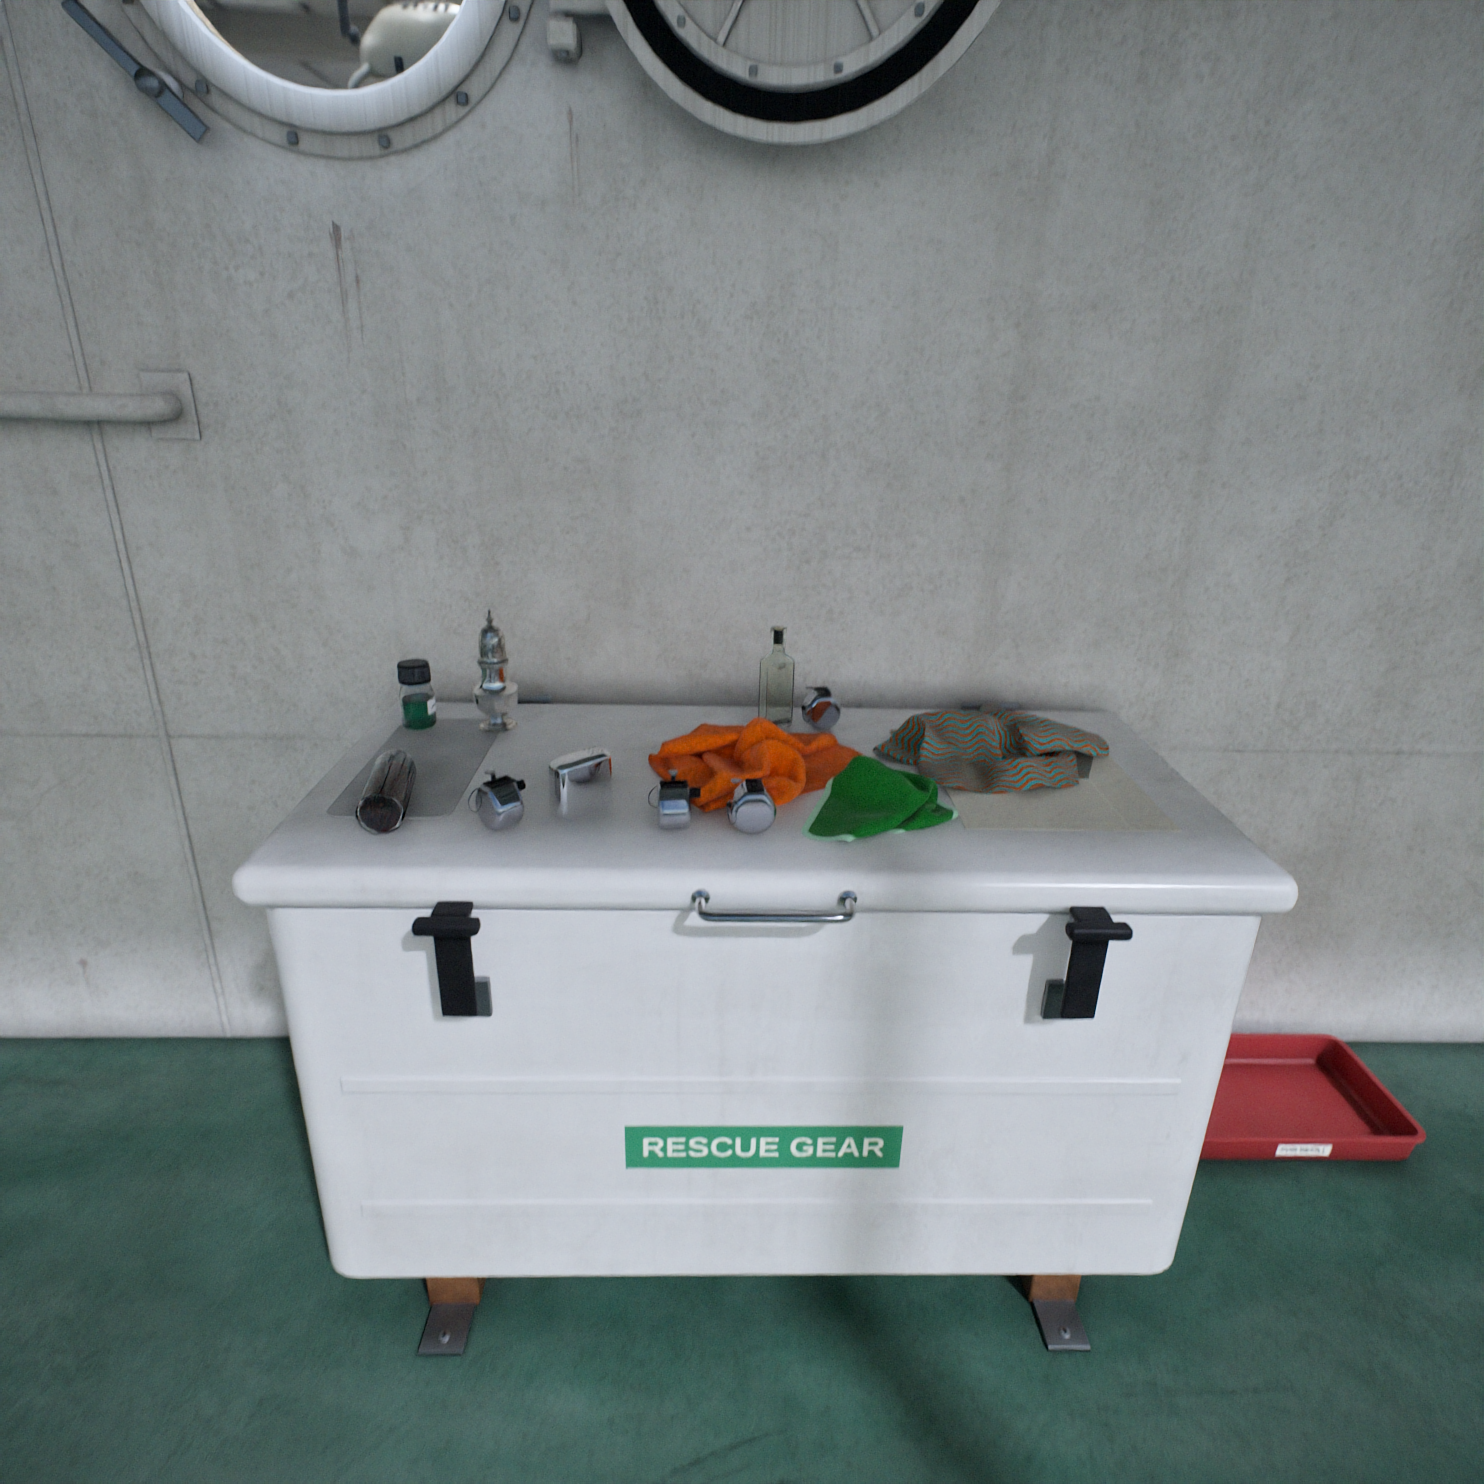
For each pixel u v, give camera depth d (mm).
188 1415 1038
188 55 1081
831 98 1012
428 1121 1028
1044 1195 1090
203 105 1111
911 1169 1070
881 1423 1046
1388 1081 1568
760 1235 1102
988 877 930
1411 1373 1116
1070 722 1326
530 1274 1115
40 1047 1563
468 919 880
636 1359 1105
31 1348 1103
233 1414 1040
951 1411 1060
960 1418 1053
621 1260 1111
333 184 1143
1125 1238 1118
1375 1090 1490
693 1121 1037
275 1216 1273
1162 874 940
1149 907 938
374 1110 1020
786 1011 986
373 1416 1041
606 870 921
